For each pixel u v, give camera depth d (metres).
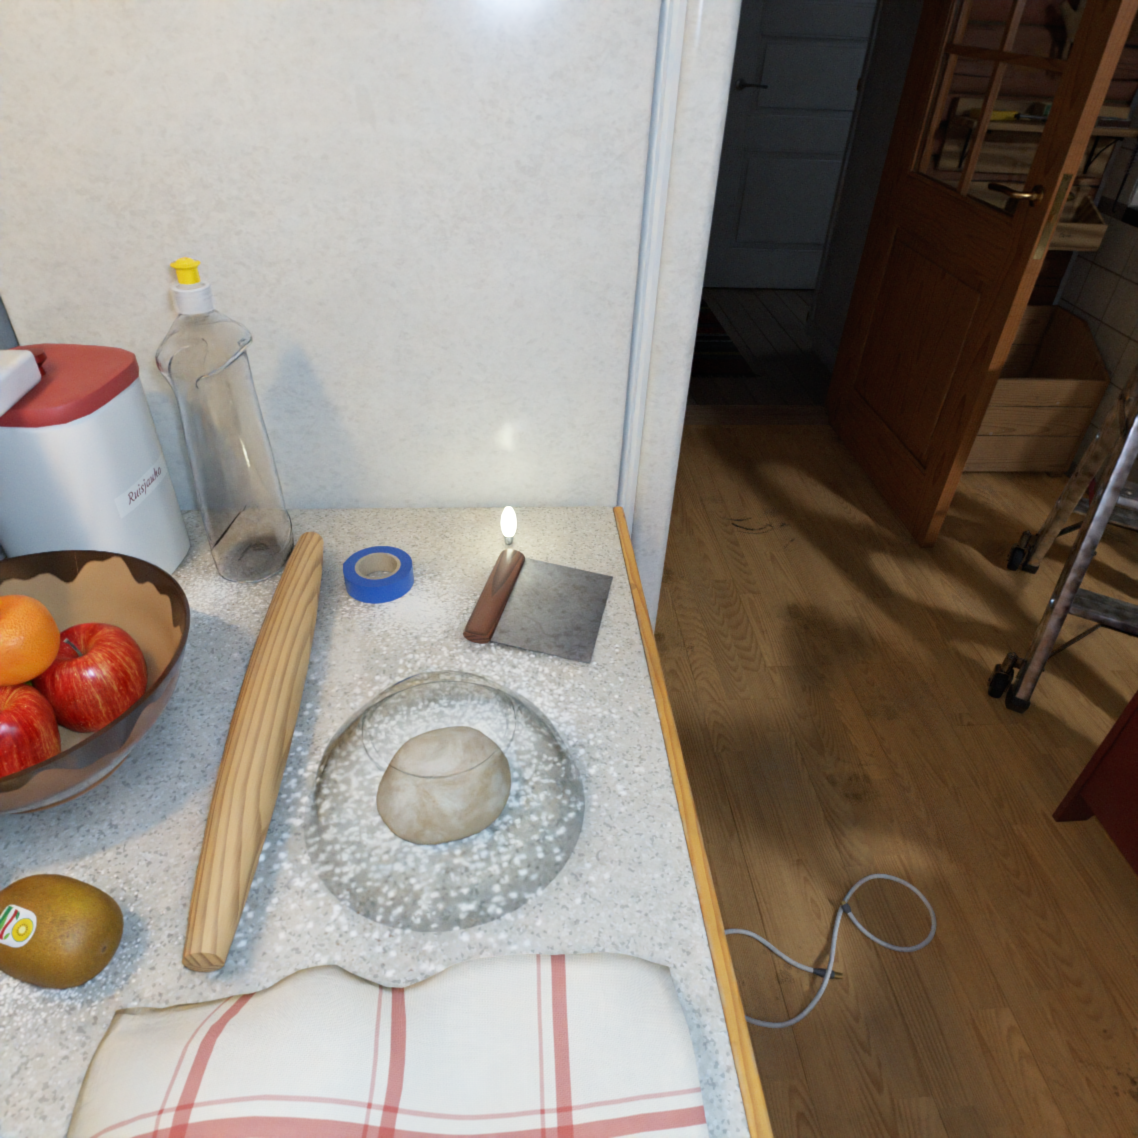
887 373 2.559
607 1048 0.387
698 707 1.822
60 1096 0.380
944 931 1.401
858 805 1.616
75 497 0.604
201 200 0.646
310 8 0.573
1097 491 1.696
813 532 2.428
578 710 0.601
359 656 0.640
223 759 0.510
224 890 0.436
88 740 0.445
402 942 0.451
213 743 0.562
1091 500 1.883
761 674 1.917
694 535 2.391
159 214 0.650
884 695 1.874
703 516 2.478
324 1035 0.362
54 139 0.611
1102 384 2.546
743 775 1.669
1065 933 1.403
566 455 0.819
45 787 0.449
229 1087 0.340
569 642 0.658
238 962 0.438
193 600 0.687
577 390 0.775
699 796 1.622
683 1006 0.428
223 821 0.467
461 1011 0.402
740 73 3.721
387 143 0.631
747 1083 0.398
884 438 2.579
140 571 0.582
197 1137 0.323
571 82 0.615
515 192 0.661
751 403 3.167
